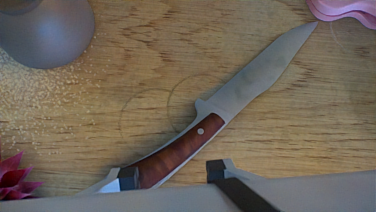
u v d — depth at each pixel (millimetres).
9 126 234
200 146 219
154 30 252
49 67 239
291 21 256
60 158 230
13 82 240
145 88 242
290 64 248
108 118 236
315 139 236
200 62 247
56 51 224
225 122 227
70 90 241
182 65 246
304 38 250
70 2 214
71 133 233
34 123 234
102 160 230
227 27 254
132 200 119
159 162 210
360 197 109
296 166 231
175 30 252
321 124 238
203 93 242
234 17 256
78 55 243
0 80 241
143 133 235
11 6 195
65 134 233
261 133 236
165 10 256
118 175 165
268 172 230
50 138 233
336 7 239
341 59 250
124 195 124
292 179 126
